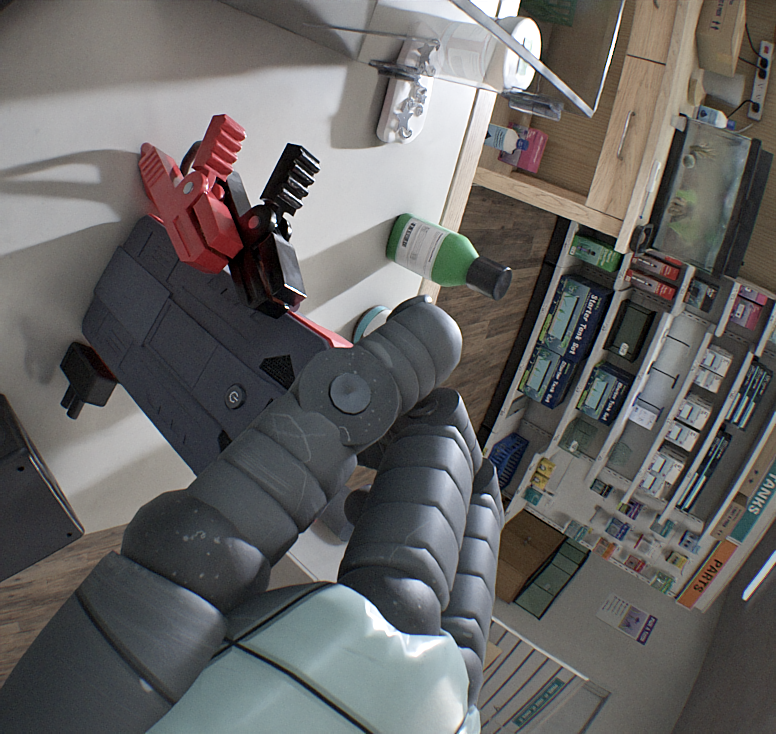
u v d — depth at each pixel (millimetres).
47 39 274
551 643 3524
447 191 592
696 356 2598
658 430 3009
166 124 347
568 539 4914
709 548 2648
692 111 1529
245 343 263
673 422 2694
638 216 1367
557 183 2085
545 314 3212
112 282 342
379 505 83
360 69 444
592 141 1974
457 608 80
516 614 3845
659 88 1308
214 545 68
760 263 1523
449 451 93
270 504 74
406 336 98
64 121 299
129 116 327
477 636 75
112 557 66
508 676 1846
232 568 66
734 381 2674
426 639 60
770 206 1493
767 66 1438
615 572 4441
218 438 250
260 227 260
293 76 402
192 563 65
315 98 424
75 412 336
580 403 3143
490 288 473
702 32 1295
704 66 1424
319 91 424
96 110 311
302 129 426
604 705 2817
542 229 3075
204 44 344
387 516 80
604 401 3031
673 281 2984
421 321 100
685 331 2921
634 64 1354
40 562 1472
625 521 3105
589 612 3890
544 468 3290
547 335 3218
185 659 54
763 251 1515
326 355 90
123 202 346
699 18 1309
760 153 1294
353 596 64
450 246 502
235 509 72
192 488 75
